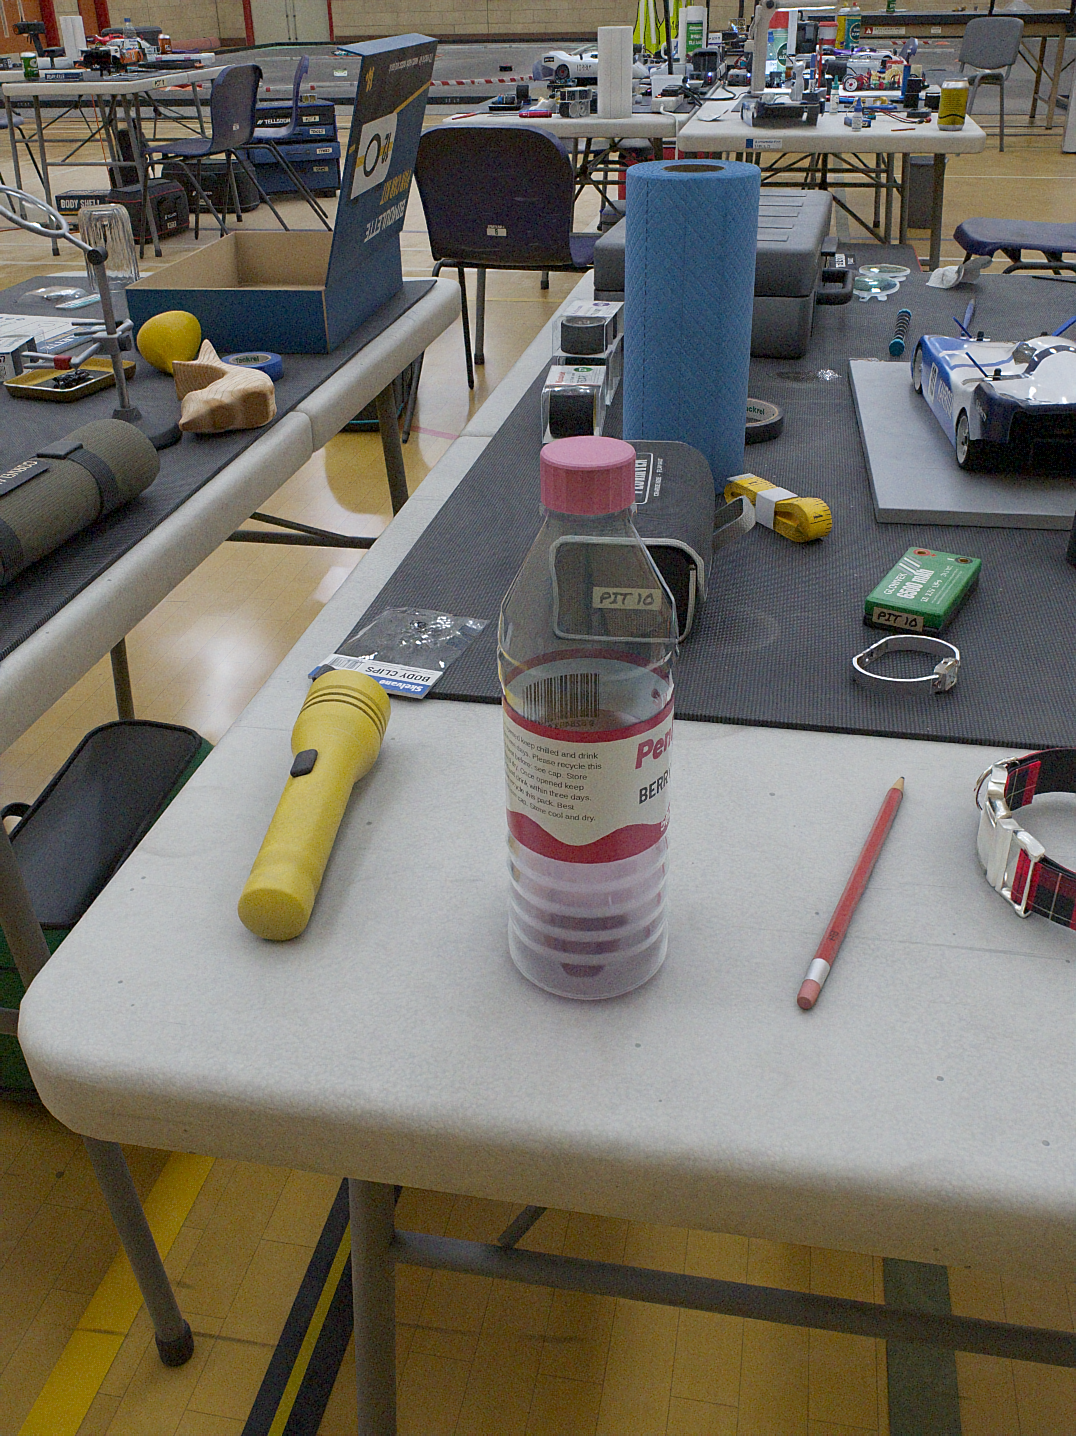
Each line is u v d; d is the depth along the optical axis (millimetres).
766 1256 1245
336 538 1768
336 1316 1189
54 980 518
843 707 689
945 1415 1102
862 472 1009
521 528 920
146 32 7257
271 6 25241
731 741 669
